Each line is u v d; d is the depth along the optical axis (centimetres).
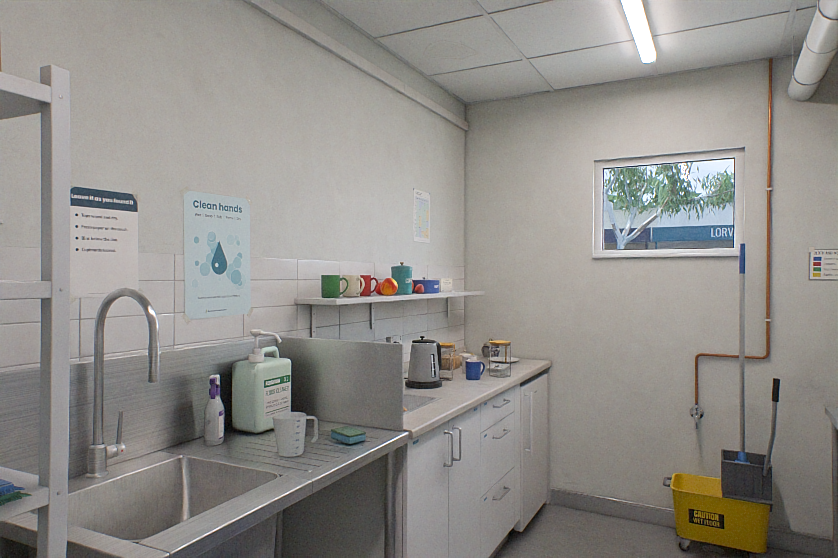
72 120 157.5
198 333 195.0
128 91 172.1
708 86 331.7
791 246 313.8
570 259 366.1
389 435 195.5
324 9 256.5
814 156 309.5
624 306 351.5
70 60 157.2
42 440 110.7
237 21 210.5
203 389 193.8
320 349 215.8
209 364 196.0
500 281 386.9
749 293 322.4
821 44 238.3
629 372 350.2
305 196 244.7
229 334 207.3
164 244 182.9
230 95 207.4
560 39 291.6
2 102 109.7
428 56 313.7
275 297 228.6
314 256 250.3
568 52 306.5
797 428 312.7
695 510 303.4
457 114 386.9
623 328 351.8
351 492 213.6
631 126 350.0
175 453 176.2
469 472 253.9
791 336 313.8
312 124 248.9
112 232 167.4
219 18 203.0
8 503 103.8
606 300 356.2
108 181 166.4
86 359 161.1
